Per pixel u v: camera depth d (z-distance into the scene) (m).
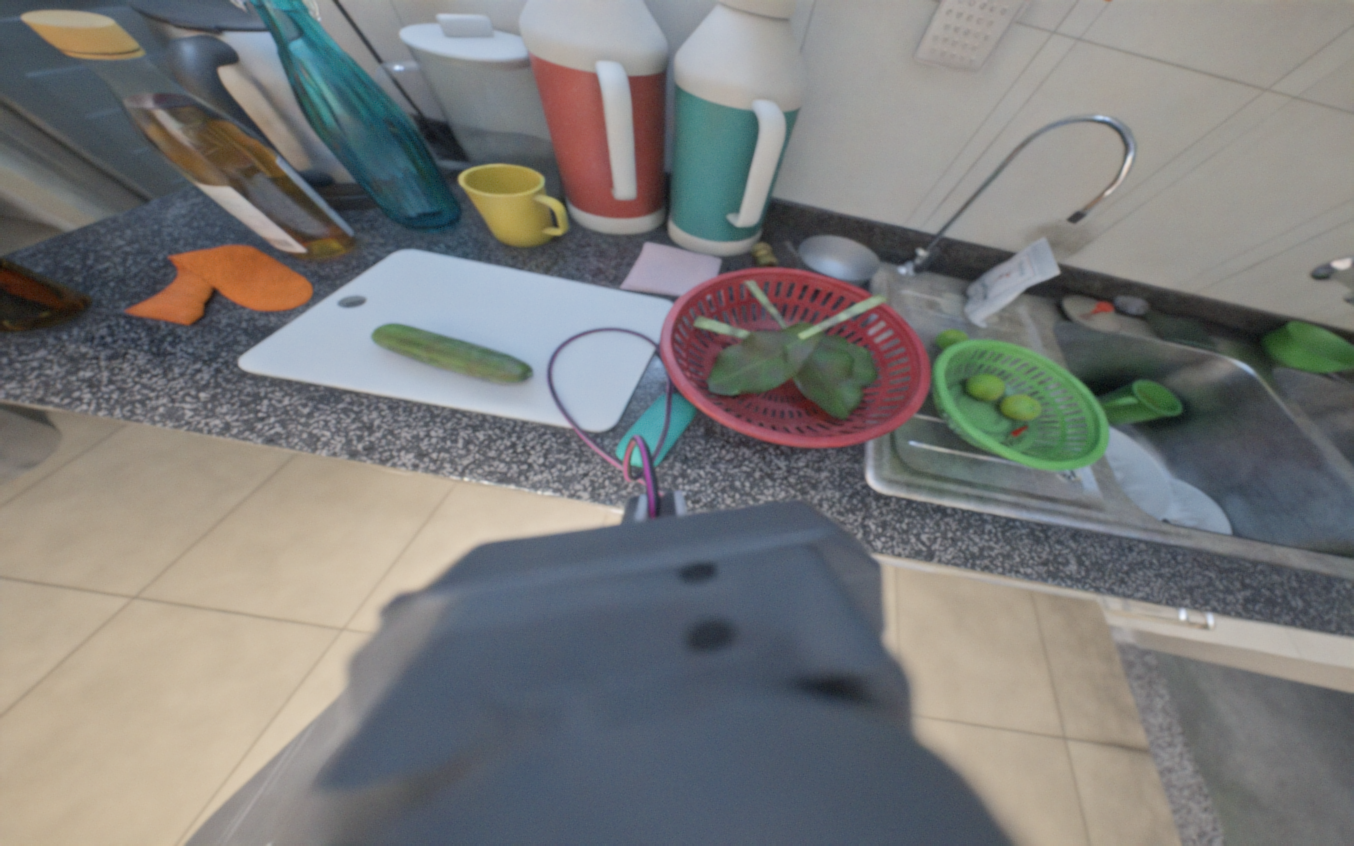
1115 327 0.636
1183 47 0.403
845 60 0.459
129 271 0.395
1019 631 1.025
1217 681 1.033
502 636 0.070
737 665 0.057
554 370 0.400
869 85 0.479
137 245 0.416
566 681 0.059
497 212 0.461
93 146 0.967
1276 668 0.804
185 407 0.323
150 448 0.941
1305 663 0.772
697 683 0.052
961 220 0.631
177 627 0.759
